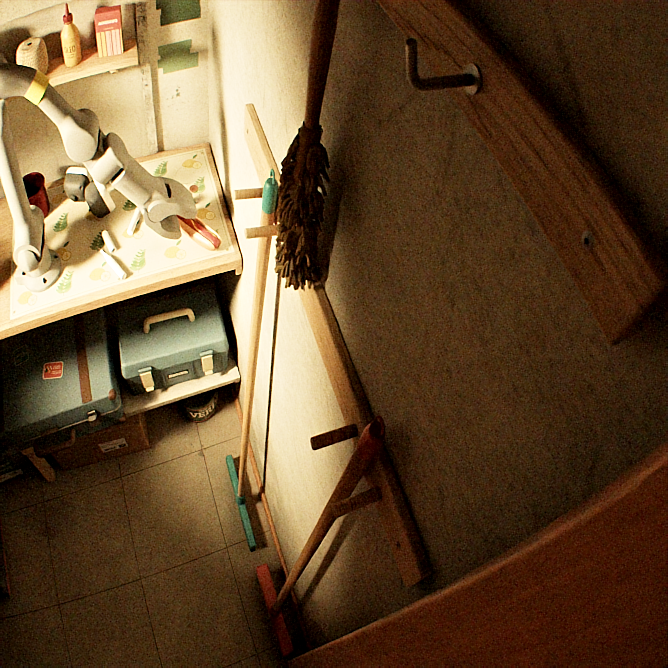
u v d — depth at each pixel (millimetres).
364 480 615
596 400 236
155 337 1380
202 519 1603
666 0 143
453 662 261
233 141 978
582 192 204
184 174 1200
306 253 564
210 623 1444
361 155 440
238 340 1456
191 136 1255
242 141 897
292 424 959
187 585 1486
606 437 233
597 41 185
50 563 1394
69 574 1397
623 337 203
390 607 621
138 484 1607
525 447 301
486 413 337
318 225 538
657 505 115
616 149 193
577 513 153
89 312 1370
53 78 848
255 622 1477
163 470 1653
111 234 1064
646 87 168
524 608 185
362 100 415
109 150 812
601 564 139
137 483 1608
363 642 451
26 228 847
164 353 1363
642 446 210
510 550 241
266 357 1076
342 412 594
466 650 243
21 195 797
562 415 264
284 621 1389
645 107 172
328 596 994
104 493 1561
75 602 1359
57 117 717
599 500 140
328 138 504
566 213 216
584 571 148
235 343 1538
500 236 286
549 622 170
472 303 328
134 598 1421
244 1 709
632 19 163
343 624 918
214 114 1145
